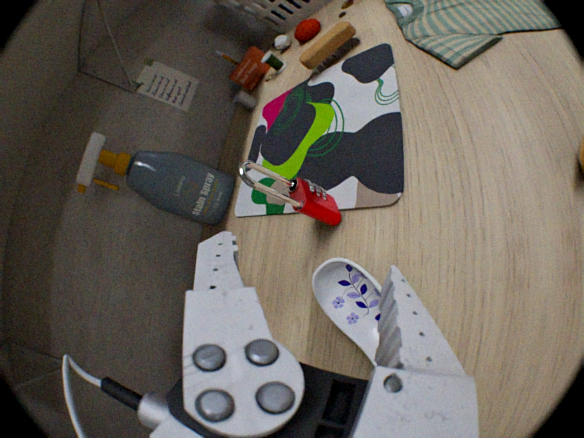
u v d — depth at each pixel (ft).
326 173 0.746
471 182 0.405
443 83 0.495
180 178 1.050
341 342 0.535
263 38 1.996
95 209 0.988
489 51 0.370
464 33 0.426
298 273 0.725
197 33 1.511
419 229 0.481
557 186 0.229
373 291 0.461
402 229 0.514
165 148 1.328
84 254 0.911
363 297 0.479
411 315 0.204
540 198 0.264
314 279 0.492
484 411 0.206
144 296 1.129
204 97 1.553
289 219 0.833
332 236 0.669
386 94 0.638
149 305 1.140
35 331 0.562
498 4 0.289
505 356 0.236
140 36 1.150
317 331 0.601
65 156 0.853
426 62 0.548
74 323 0.779
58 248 0.796
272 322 0.742
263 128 1.186
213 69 1.619
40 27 0.236
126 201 1.130
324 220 0.623
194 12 1.480
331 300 0.503
